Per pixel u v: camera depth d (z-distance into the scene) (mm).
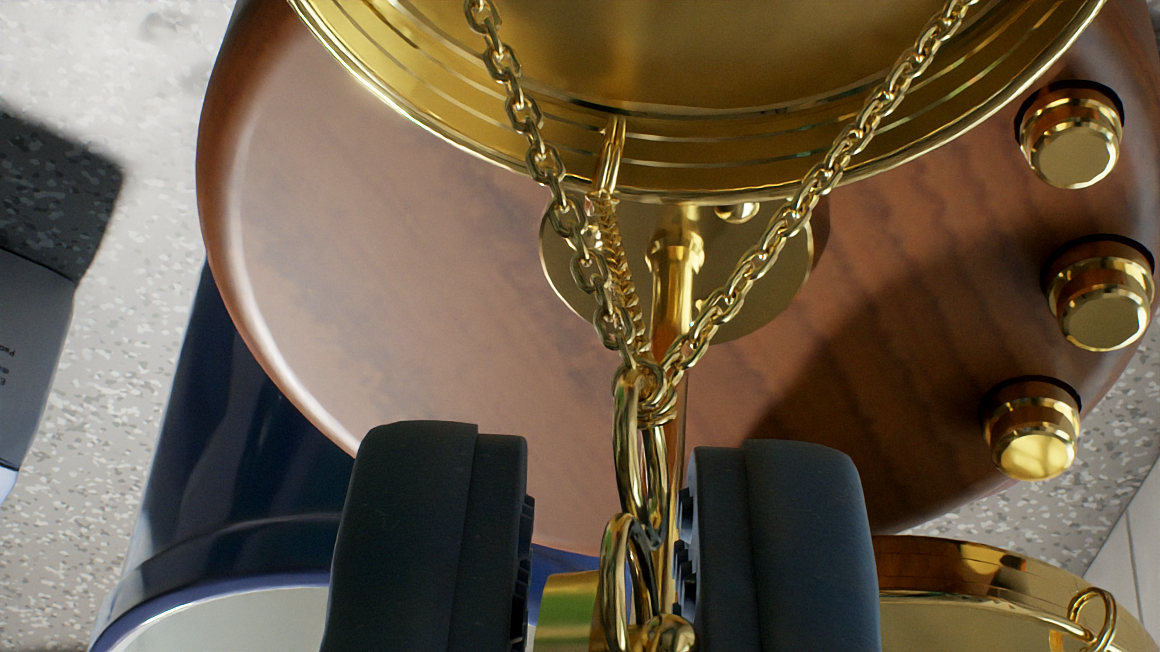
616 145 200
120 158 511
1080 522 610
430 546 117
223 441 394
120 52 482
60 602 685
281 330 260
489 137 202
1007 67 192
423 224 245
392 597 113
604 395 265
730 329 251
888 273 246
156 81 489
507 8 203
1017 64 191
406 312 256
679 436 218
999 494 601
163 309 557
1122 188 233
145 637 421
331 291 255
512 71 135
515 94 134
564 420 269
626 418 118
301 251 250
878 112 140
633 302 155
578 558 382
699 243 241
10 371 520
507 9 203
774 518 122
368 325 259
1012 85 191
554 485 278
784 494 124
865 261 244
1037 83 224
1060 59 221
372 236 248
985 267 244
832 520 122
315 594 482
